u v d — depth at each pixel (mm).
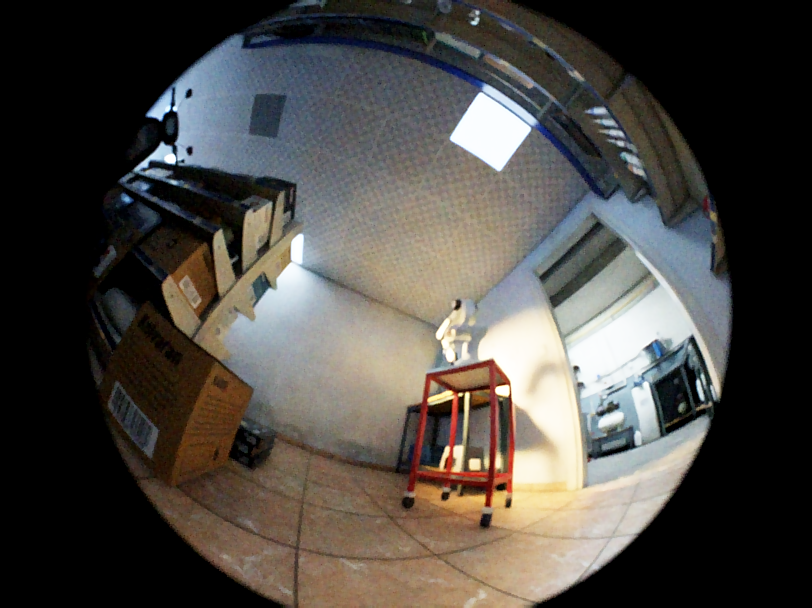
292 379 1886
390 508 555
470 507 623
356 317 2764
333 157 1547
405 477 1489
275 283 1359
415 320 3230
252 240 836
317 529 245
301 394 1842
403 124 1255
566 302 2538
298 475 647
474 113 1068
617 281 2177
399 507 586
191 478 136
